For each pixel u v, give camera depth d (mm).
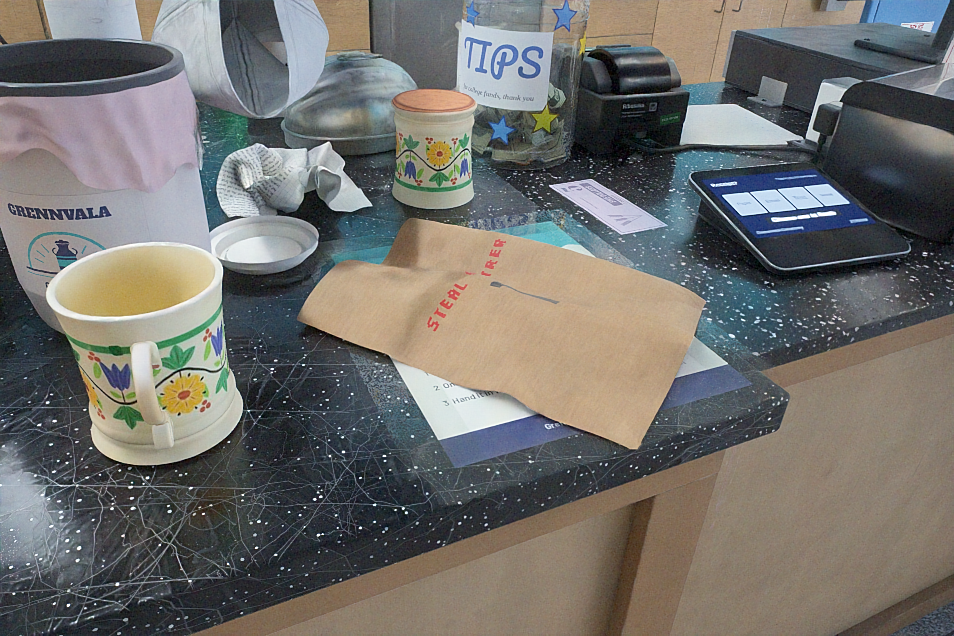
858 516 990
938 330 781
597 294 563
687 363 527
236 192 734
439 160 726
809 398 772
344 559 383
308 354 517
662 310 539
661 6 2553
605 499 517
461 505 404
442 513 400
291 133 871
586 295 564
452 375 498
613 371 495
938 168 787
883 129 820
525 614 585
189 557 362
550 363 494
